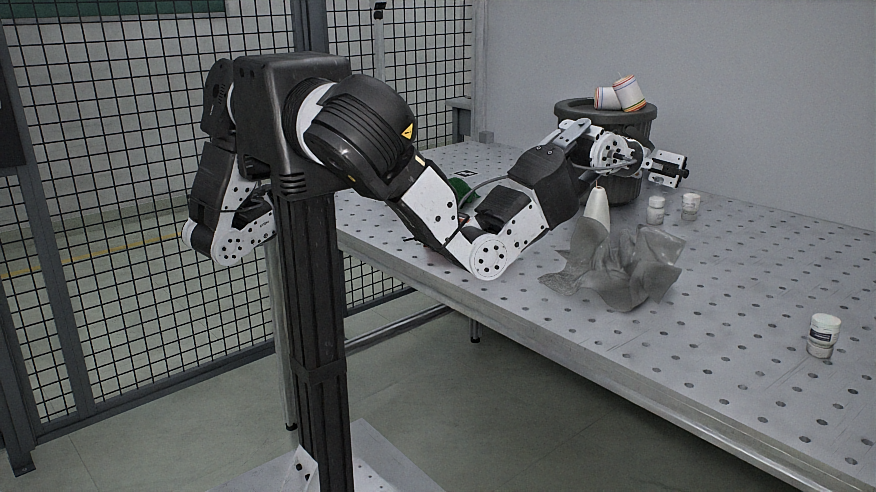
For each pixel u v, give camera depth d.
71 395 2.285
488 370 2.405
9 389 1.858
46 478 1.909
